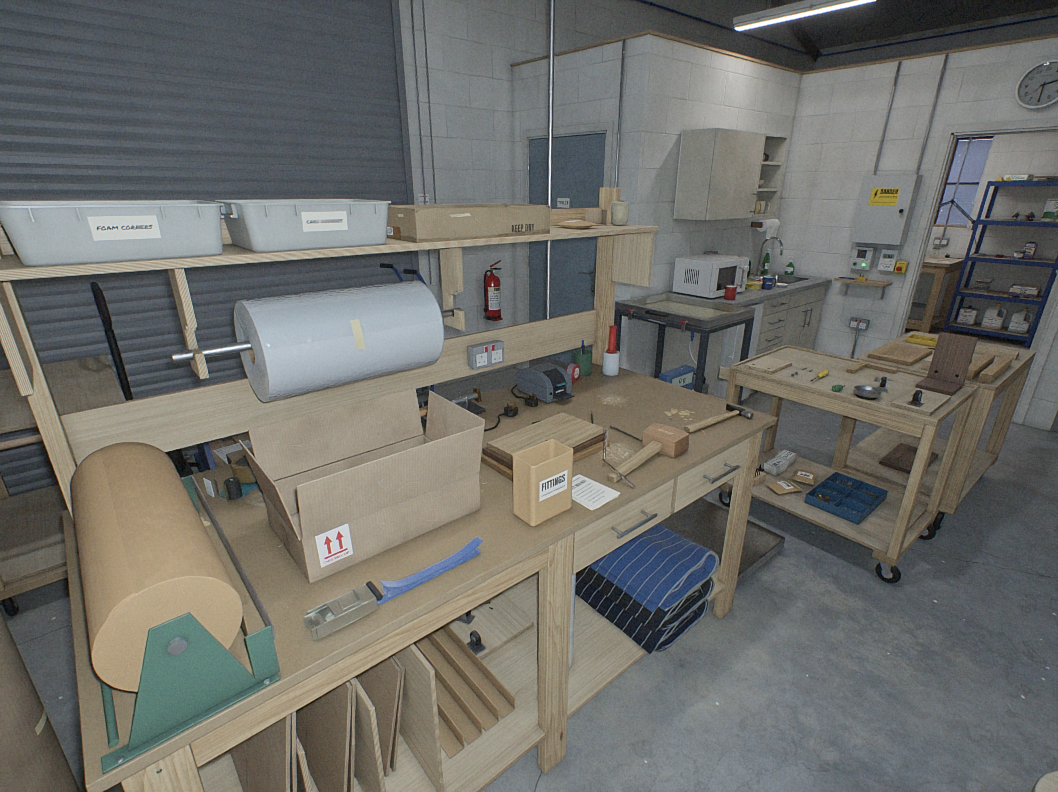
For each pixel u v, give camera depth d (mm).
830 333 5033
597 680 1776
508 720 1643
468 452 1313
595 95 3853
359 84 3681
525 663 1836
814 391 2486
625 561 1935
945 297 6789
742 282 4191
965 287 6670
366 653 1074
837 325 4971
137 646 804
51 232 1031
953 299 6476
